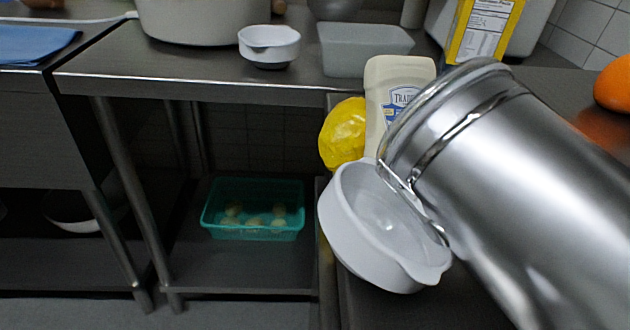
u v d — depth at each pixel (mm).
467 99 217
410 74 320
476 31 566
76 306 1108
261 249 1121
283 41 674
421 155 228
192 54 659
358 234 229
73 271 1009
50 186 716
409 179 242
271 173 1434
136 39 701
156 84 573
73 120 641
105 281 991
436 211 231
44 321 1063
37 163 677
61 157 669
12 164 677
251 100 596
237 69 618
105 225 824
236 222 1167
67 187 719
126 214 1198
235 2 635
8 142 644
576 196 179
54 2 803
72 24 746
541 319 186
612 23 693
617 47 680
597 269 167
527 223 186
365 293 280
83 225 1039
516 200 190
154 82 570
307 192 1357
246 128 1331
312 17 932
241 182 1375
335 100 549
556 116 213
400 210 328
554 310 179
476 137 207
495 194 197
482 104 212
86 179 706
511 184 193
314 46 747
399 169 250
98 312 1098
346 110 366
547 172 187
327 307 323
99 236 1115
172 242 1336
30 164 678
